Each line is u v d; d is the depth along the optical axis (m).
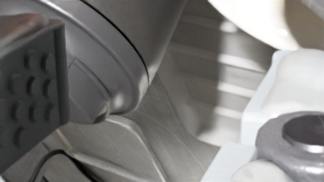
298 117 0.073
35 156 0.862
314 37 0.267
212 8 0.439
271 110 0.077
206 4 0.438
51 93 0.107
